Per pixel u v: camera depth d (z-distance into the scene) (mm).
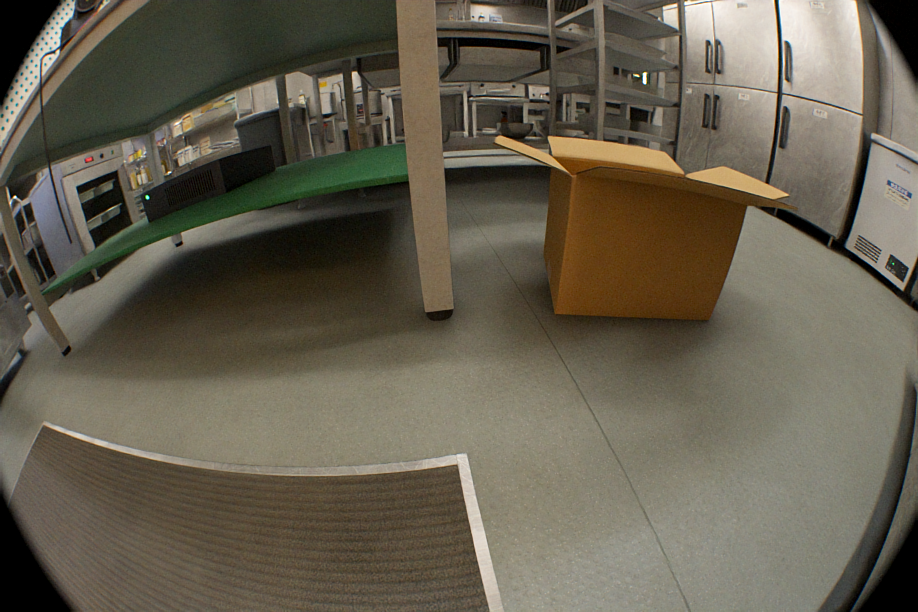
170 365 388
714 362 364
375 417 337
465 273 625
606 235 405
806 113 714
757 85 984
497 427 322
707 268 397
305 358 423
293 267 703
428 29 253
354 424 327
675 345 407
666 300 445
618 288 449
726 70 1172
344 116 2975
